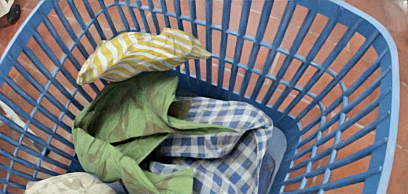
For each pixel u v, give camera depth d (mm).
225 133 284
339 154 390
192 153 303
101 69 257
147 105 307
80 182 236
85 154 281
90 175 264
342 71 242
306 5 206
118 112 338
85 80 266
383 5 541
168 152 311
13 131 454
